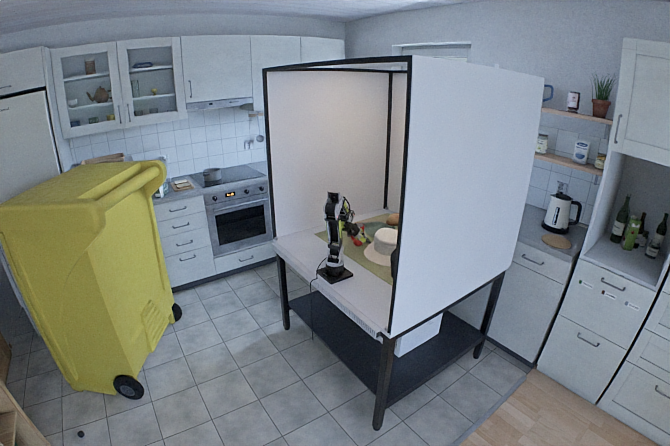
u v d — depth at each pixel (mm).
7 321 2120
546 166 2121
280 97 1870
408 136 1017
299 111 1969
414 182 1094
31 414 1546
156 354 2176
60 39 2059
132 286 1843
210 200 2726
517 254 1885
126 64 2185
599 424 1504
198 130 3015
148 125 2737
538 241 1750
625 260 1496
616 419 1502
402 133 2305
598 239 1733
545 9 1780
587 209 1937
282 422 1736
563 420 1588
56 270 1411
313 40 2971
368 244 2093
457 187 1244
